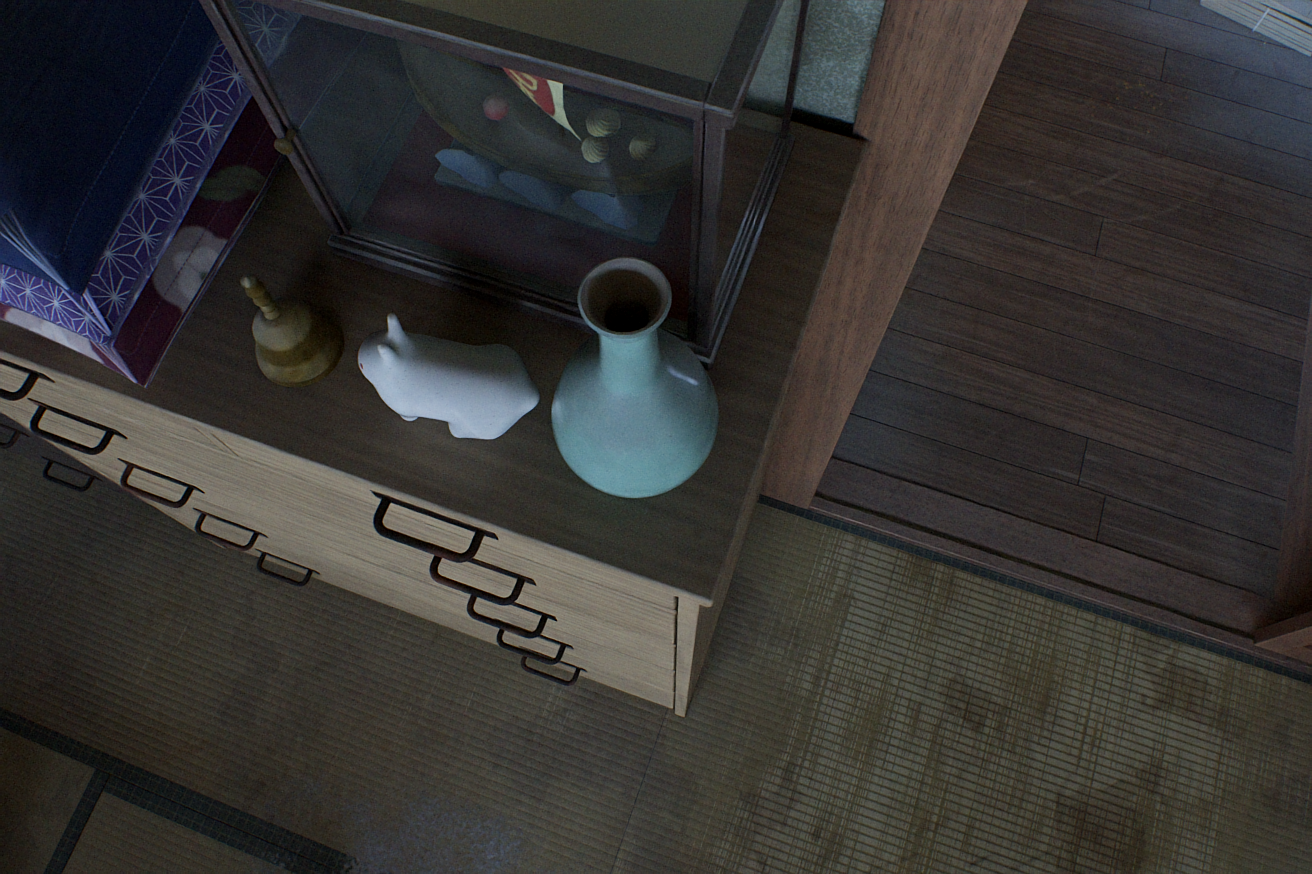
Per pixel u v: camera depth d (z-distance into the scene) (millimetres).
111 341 718
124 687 1773
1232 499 1873
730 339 820
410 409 755
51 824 1689
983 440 1923
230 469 1017
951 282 2049
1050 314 2020
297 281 846
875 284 1106
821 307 1191
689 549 757
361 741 1735
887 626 1796
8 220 628
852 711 1743
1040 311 2022
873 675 1765
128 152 671
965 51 765
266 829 1684
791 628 1797
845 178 876
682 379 661
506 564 958
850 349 1260
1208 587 1810
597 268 569
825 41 822
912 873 1646
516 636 1492
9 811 1697
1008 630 1790
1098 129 2185
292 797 1700
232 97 777
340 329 825
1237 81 2231
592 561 755
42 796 1706
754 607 1812
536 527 764
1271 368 1970
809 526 1866
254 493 1108
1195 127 2185
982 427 1933
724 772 1710
